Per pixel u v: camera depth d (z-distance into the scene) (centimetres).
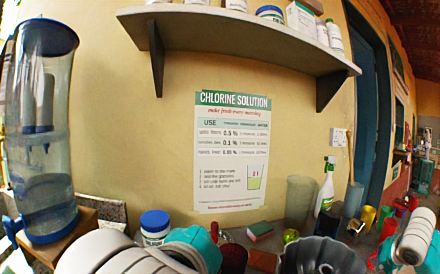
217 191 54.9
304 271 31.6
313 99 59.9
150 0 30.8
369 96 111.8
